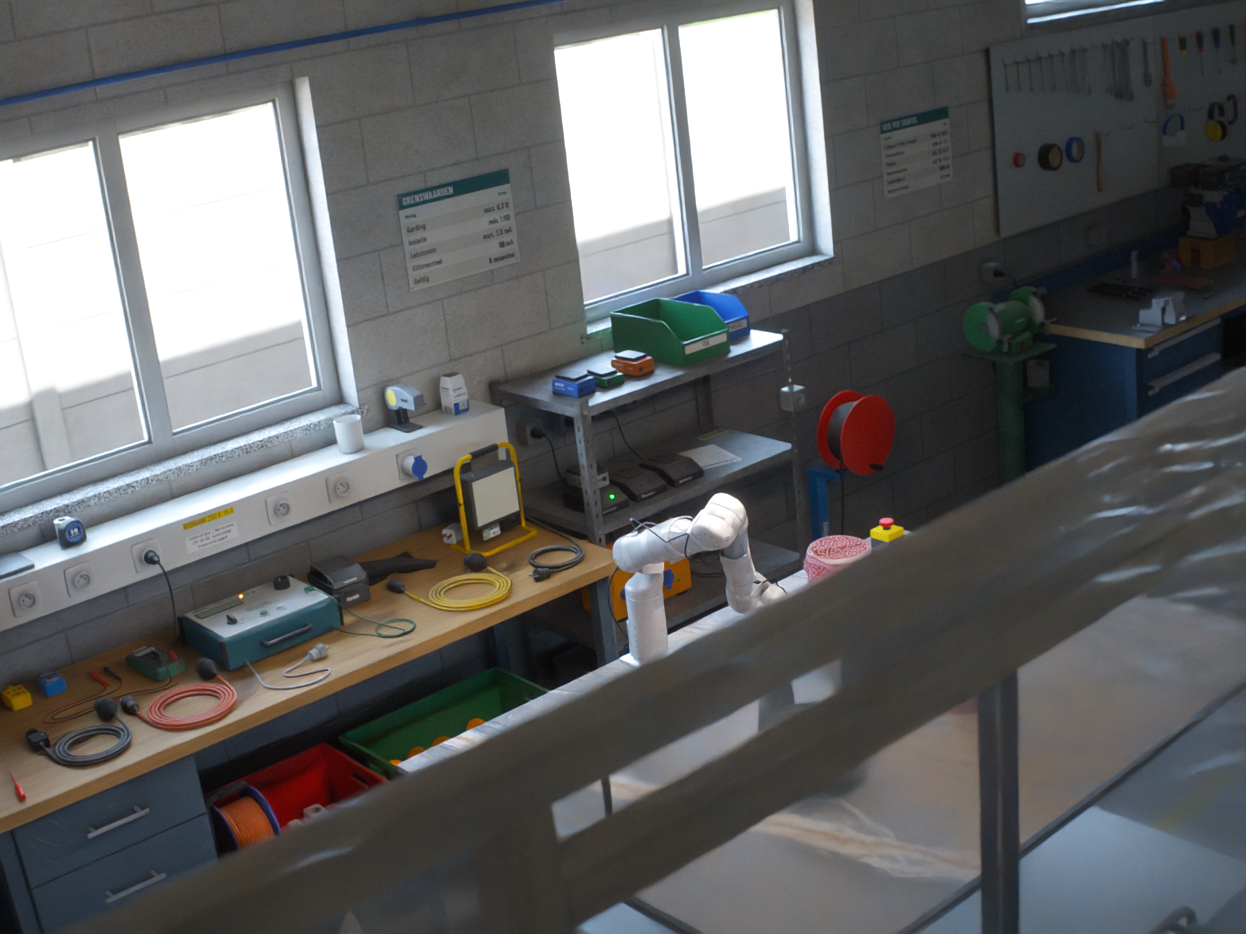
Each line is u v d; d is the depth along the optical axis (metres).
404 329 5.107
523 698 5.282
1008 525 1.424
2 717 4.305
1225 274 7.197
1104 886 4.181
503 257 5.288
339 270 4.920
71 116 4.296
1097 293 7.103
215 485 4.757
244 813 4.581
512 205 5.272
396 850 1.064
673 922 3.150
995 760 3.542
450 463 5.065
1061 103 6.979
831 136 6.139
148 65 4.407
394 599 4.784
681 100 5.773
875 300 6.462
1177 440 1.583
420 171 5.034
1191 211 7.376
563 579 4.785
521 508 5.161
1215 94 7.778
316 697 4.302
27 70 4.191
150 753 4.029
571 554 4.957
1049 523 1.464
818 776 1.322
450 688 5.260
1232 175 7.245
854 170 6.252
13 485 4.507
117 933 0.964
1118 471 1.523
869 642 1.409
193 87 4.506
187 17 4.451
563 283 5.467
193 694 4.312
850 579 1.338
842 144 6.185
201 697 4.302
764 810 1.288
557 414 5.504
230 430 4.900
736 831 1.272
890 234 6.449
